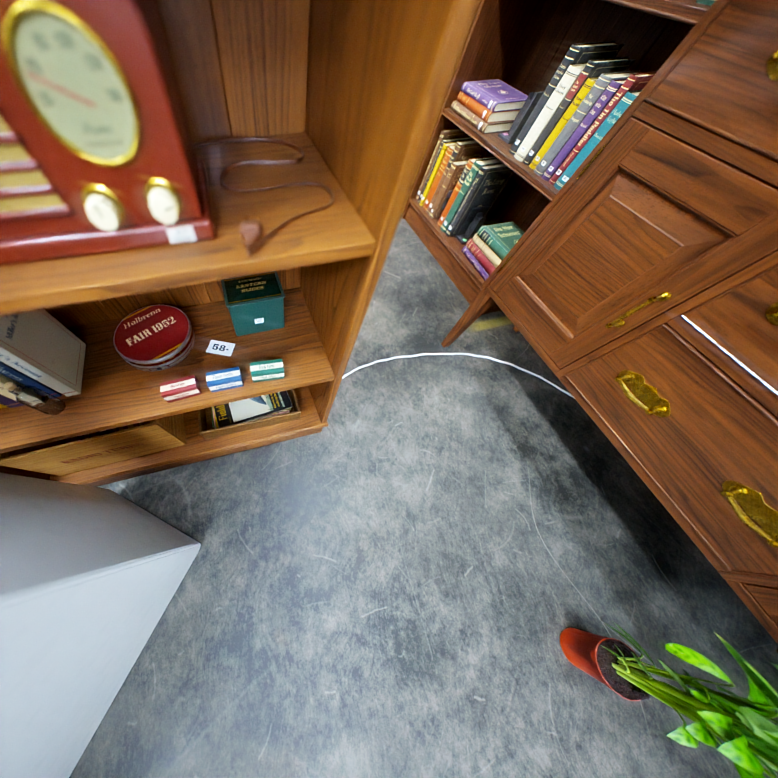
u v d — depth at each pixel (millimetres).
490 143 986
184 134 250
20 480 521
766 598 467
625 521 831
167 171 232
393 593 743
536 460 916
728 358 449
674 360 507
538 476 892
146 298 615
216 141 392
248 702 643
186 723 627
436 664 677
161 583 600
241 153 381
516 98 974
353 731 623
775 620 464
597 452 931
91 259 275
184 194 250
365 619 717
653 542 806
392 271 1348
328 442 939
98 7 157
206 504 844
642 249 515
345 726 626
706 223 444
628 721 634
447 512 839
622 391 590
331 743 614
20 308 260
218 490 864
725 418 466
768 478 438
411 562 777
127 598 471
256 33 323
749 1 367
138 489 863
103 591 388
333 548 792
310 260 294
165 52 231
